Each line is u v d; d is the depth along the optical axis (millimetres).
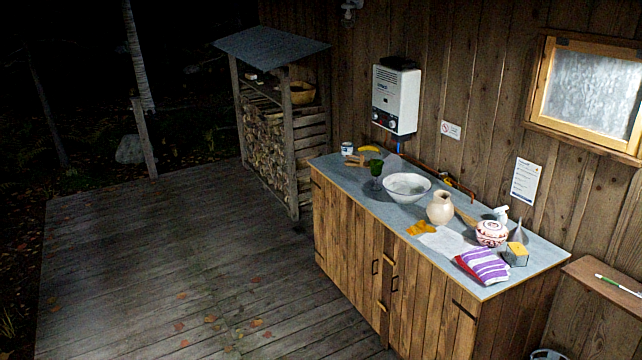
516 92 2065
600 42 1651
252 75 4631
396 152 2934
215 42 4526
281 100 3925
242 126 4999
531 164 2079
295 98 3738
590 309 1987
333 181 2749
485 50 2165
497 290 1811
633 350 1854
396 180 2600
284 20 4204
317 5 3558
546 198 2060
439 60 2471
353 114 3486
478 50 2204
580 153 1853
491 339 2006
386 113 2794
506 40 2031
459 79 2372
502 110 2165
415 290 2247
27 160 5492
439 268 1976
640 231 1706
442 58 2446
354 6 2952
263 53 3733
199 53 10711
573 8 1721
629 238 1753
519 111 2077
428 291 2138
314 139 3828
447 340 2096
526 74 1991
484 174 2373
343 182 2732
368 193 2594
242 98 4741
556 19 1796
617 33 1599
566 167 1929
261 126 4490
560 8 1769
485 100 2247
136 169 5279
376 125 3228
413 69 2622
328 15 3442
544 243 2090
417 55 2627
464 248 2078
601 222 1844
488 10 2087
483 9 2112
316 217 3211
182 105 7625
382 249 2445
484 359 2058
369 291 2729
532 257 1998
